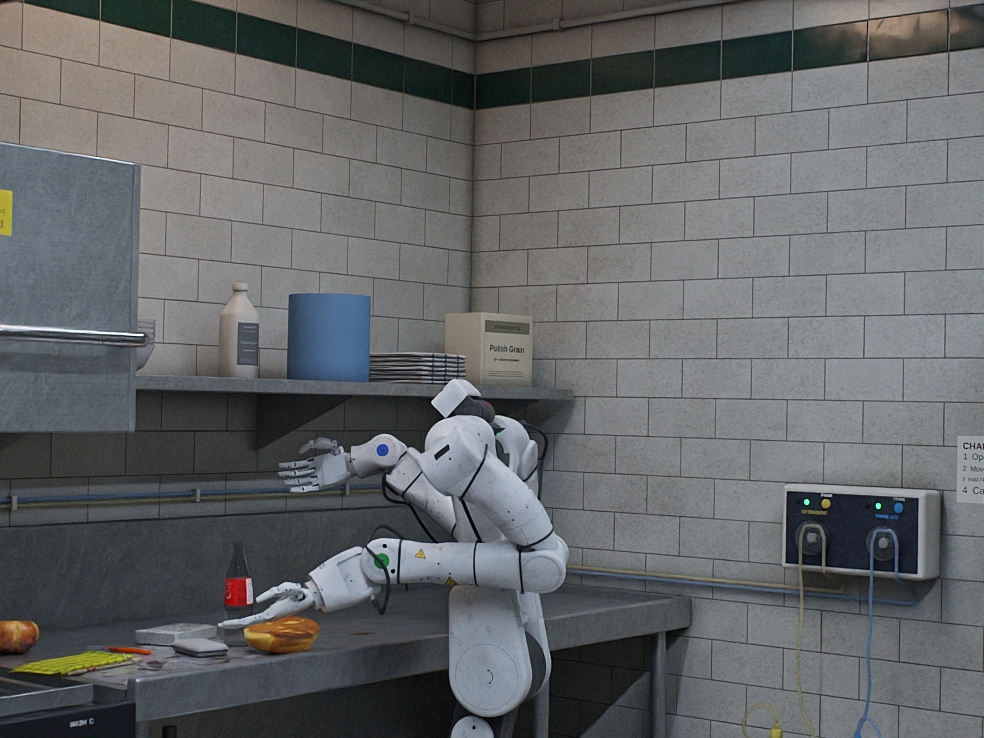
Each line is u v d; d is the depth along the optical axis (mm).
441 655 3405
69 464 3578
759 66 4089
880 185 3882
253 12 3998
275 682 3037
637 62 4315
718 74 4161
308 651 3129
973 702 3705
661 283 4252
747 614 4068
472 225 4649
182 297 3826
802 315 3998
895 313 3849
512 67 4576
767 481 4044
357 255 4285
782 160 4045
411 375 4063
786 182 4036
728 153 4140
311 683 3110
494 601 3167
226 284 3932
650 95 4290
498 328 4286
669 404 4226
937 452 3775
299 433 4122
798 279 4008
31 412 2629
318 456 3790
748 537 4073
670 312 4233
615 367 4333
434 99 4519
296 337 3791
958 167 3764
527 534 3044
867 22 3913
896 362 3843
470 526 3231
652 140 4282
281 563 4044
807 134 4004
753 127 4098
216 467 3908
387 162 4375
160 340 3775
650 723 4143
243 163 3974
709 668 4130
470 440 3030
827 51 3974
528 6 4548
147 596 3719
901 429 3831
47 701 2715
